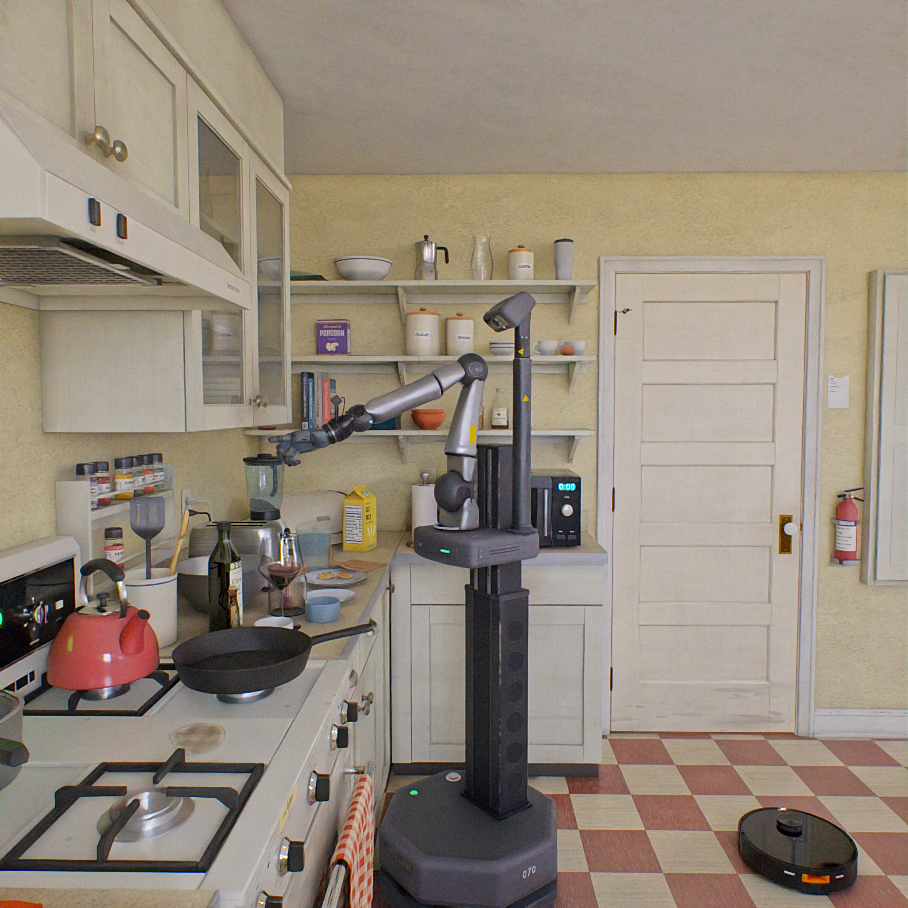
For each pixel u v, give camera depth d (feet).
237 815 3.231
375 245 10.280
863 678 10.510
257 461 8.136
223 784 3.522
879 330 10.023
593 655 9.019
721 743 10.303
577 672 9.061
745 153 9.363
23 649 4.504
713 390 10.365
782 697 10.551
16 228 3.142
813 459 10.302
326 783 3.939
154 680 4.862
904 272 9.974
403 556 8.914
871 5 5.912
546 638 9.044
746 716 10.577
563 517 9.090
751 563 10.493
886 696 10.519
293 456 6.381
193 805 3.324
